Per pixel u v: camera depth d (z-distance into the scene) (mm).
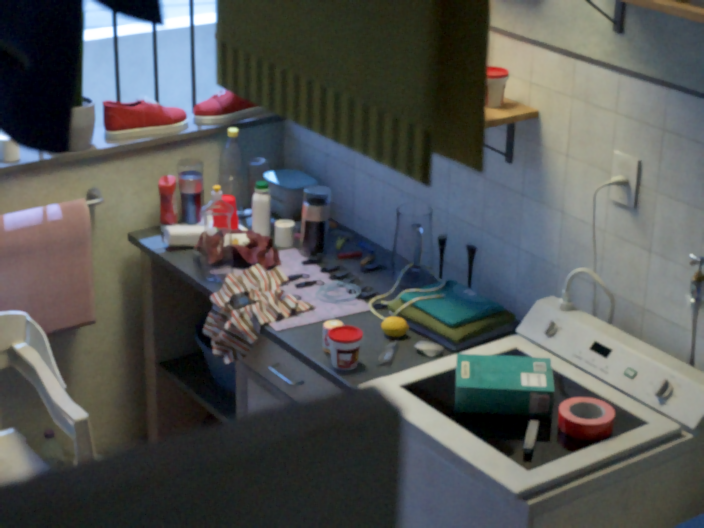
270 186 4442
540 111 3550
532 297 3733
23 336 3962
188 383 4330
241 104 4454
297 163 4553
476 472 2928
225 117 4416
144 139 4261
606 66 3323
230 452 742
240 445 749
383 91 1676
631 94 3281
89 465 728
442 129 1715
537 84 3537
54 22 1292
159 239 4259
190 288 4430
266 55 1871
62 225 4094
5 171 4025
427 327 3661
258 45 1882
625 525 3053
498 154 3720
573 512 2927
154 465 729
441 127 1716
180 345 4481
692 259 3151
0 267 4019
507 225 3753
